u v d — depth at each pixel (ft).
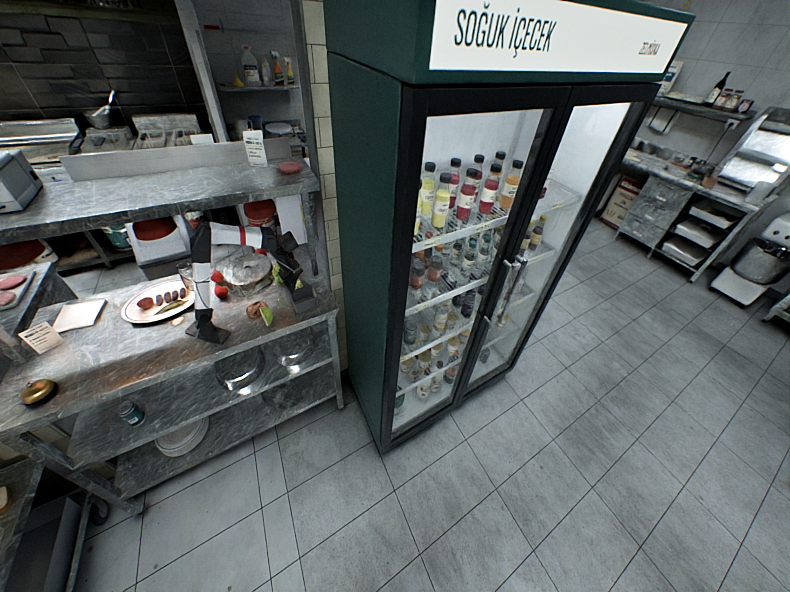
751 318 9.877
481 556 4.915
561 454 6.208
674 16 2.934
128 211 2.916
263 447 5.872
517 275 3.981
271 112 11.351
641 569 4.950
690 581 4.886
